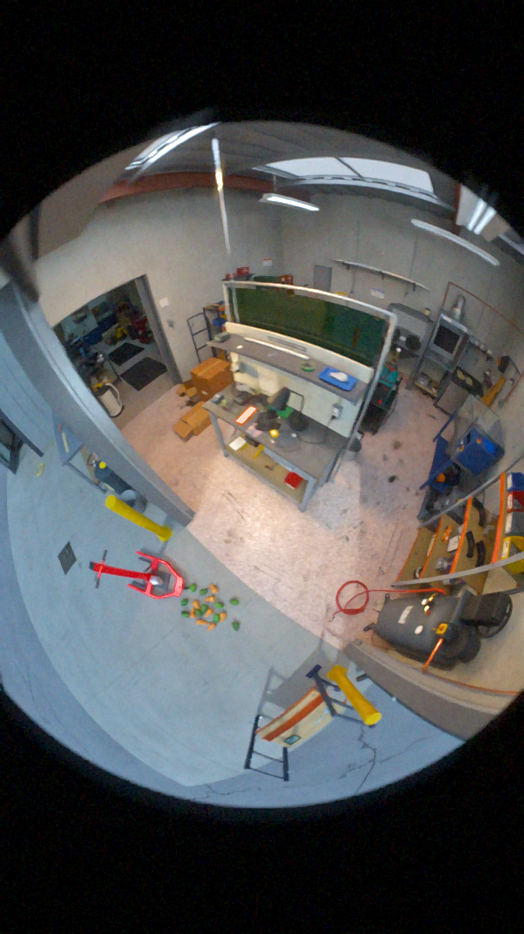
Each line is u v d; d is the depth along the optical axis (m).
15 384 1.864
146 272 1.784
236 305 1.393
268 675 1.379
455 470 2.043
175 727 0.871
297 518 2.264
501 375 1.572
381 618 1.342
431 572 1.318
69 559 1.996
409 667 0.636
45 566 1.878
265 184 1.066
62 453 1.847
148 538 2.203
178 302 2.515
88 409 0.846
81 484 2.650
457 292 1.597
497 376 1.708
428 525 2.045
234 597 1.855
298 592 1.850
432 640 0.676
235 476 2.582
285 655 1.499
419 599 1.112
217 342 1.565
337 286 3.149
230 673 1.398
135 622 1.656
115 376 3.903
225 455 2.710
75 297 1.274
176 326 2.789
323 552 2.046
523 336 0.810
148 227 1.224
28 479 2.804
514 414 1.174
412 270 1.907
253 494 2.445
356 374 1.200
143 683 1.216
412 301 2.393
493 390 1.753
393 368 2.274
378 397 2.264
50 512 2.385
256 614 1.754
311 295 3.682
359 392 1.141
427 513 1.999
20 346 0.345
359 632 1.546
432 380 3.184
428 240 1.192
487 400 1.925
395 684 0.569
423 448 2.633
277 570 1.985
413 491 2.302
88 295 1.402
